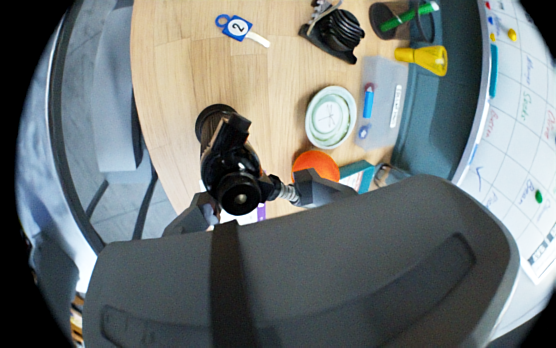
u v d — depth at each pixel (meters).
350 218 0.055
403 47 0.246
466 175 0.226
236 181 0.071
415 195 0.059
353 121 0.251
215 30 0.118
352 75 0.231
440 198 0.054
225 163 0.079
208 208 0.088
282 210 0.305
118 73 0.300
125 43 0.250
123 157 0.470
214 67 0.142
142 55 0.089
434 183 0.063
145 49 0.087
